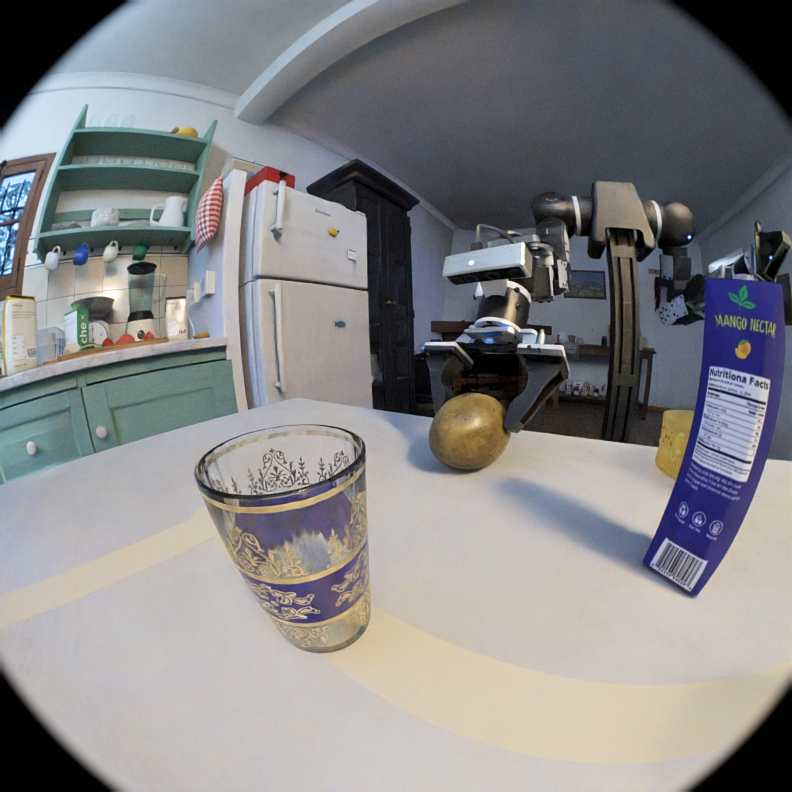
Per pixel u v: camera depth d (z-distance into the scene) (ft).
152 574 0.329
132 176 1.665
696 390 7.616
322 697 0.200
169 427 2.019
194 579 0.356
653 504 0.496
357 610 0.277
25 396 0.722
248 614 0.315
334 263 3.296
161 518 0.510
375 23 1.261
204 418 2.344
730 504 0.186
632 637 0.206
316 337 3.238
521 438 1.063
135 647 0.165
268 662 0.238
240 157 3.302
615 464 0.746
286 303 2.800
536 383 0.715
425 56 2.215
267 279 2.551
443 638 0.299
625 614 0.252
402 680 0.233
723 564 0.219
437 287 10.430
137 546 0.384
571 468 0.770
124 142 1.253
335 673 0.239
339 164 5.354
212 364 2.367
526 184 6.778
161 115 1.615
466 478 0.780
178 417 2.098
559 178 5.936
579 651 0.224
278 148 3.877
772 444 2.510
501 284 0.812
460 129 4.493
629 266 1.318
